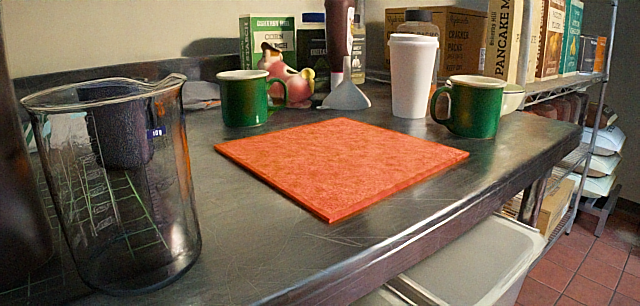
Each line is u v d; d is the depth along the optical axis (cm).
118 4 72.2
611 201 161.5
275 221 28.2
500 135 50.7
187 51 85.4
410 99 59.3
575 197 169.8
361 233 26.3
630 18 161.0
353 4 74.3
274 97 70.5
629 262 137.5
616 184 186.0
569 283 131.7
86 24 69.2
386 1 121.6
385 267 25.8
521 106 73.0
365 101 69.3
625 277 128.1
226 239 25.5
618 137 158.6
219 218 28.5
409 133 51.9
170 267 18.9
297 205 30.8
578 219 182.0
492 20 78.2
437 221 28.9
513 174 37.7
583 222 178.2
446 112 65.4
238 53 90.5
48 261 20.9
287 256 23.6
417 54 55.9
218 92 77.4
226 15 88.9
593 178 164.8
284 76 68.3
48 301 17.2
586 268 139.2
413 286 47.0
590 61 118.3
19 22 60.1
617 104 178.6
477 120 47.6
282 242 25.3
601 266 138.6
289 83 67.1
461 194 32.2
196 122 59.3
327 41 74.9
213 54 89.8
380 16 121.7
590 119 161.9
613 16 128.8
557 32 94.8
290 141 47.2
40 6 61.9
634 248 147.4
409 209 29.8
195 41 85.9
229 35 91.0
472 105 47.3
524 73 70.9
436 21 91.6
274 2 96.1
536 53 86.8
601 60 130.0
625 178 180.5
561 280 134.1
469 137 49.0
